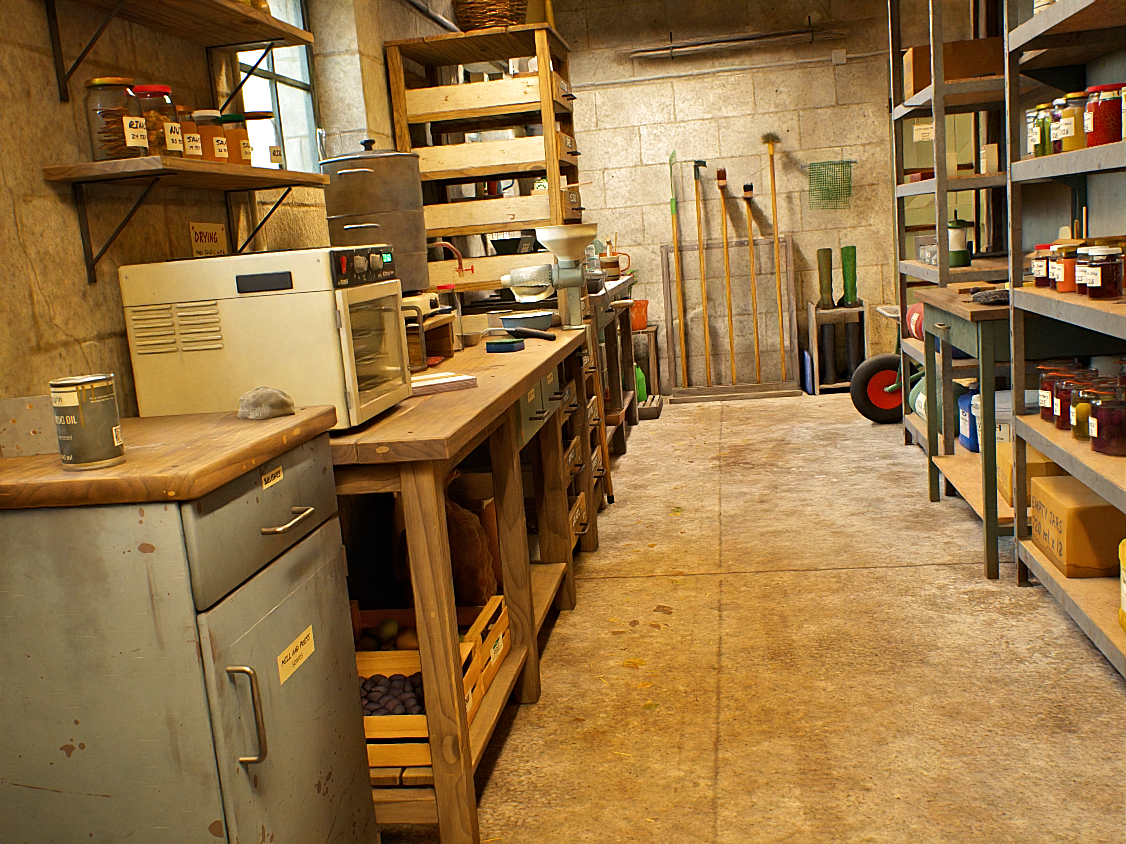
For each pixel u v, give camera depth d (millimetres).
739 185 7174
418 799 2047
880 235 7104
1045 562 3018
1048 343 3203
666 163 7215
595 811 2204
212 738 1383
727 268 7040
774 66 7019
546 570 3303
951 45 4673
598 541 4118
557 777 2355
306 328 1931
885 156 7017
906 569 3500
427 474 1925
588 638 3144
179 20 2250
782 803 2173
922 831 2034
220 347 1956
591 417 4310
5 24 1838
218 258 1936
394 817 2060
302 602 1637
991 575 3339
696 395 7128
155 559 1345
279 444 1558
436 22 4698
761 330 7314
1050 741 2326
